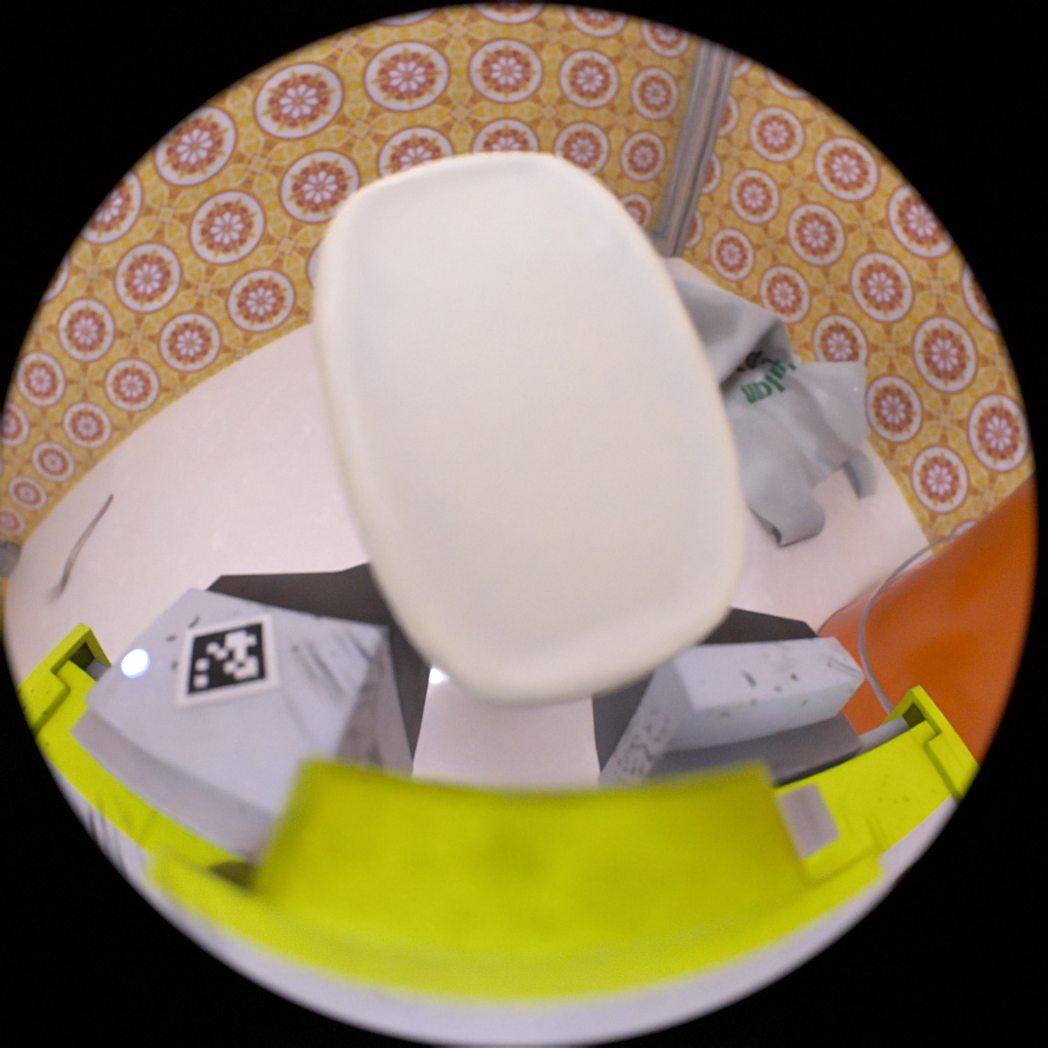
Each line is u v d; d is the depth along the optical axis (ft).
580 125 0.827
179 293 0.747
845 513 0.895
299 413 1.003
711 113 0.717
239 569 0.792
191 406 1.050
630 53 0.498
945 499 0.734
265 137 0.478
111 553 0.785
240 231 0.719
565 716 0.686
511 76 0.579
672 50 0.461
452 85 0.568
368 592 0.186
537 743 0.662
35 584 0.682
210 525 0.841
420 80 0.517
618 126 0.848
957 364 0.508
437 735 0.664
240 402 1.038
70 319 0.456
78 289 0.411
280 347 1.157
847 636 0.572
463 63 0.493
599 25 0.377
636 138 0.912
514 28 0.383
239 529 0.839
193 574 0.778
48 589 0.688
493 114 0.718
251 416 1.007
